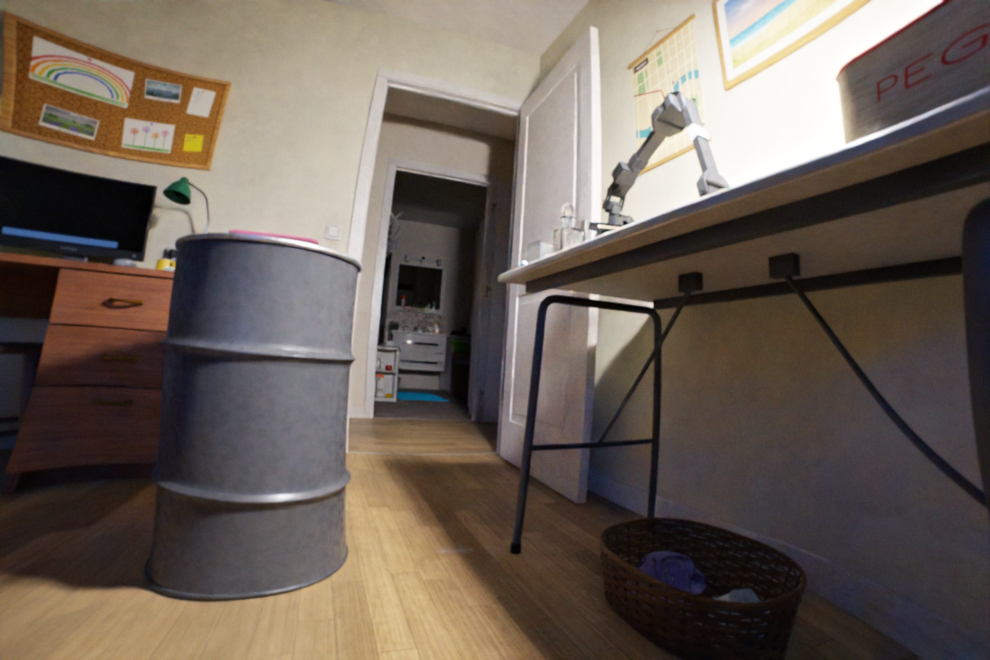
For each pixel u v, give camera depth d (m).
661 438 1.439
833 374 0.889
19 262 1.153
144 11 1.802
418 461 2.117
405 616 0.759
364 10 2.242
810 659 0.649
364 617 0.734
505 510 1.487
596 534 1.279
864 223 0.521
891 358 0.767
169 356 0.784
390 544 1.108
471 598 0.860
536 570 1.020
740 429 1.137
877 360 0.793
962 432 0.665
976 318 0.328
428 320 6.737
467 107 3.423
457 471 1.990
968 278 0.336
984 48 0.310
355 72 2.211
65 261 1.186
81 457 1.179
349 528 1.179
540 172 2.190
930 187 0.348
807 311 0.975
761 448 1.058
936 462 0.481
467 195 5.513
